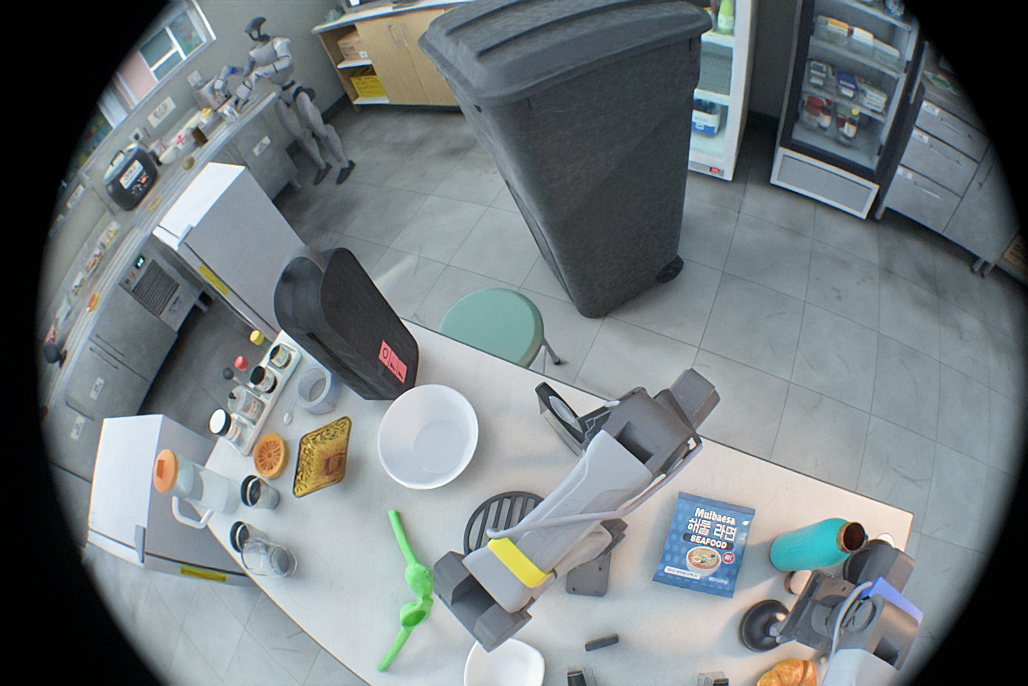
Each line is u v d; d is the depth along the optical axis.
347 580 0.756
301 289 0.619
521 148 0.966
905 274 1.645
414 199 2.398
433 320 1.966
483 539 0.764
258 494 0.851
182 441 0.993
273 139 2.335
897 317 1.559
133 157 1.515
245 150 2.176
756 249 1.856
